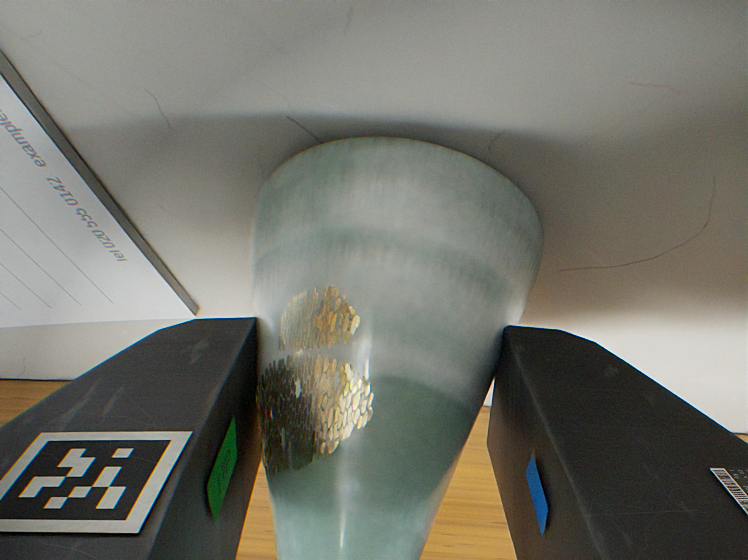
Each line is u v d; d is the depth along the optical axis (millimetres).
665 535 66
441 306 94
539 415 84
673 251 120
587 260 124
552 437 79
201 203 104
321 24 68
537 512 84
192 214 107
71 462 60
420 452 96
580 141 92
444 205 92
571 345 106
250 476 99
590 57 75
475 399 105
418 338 93
